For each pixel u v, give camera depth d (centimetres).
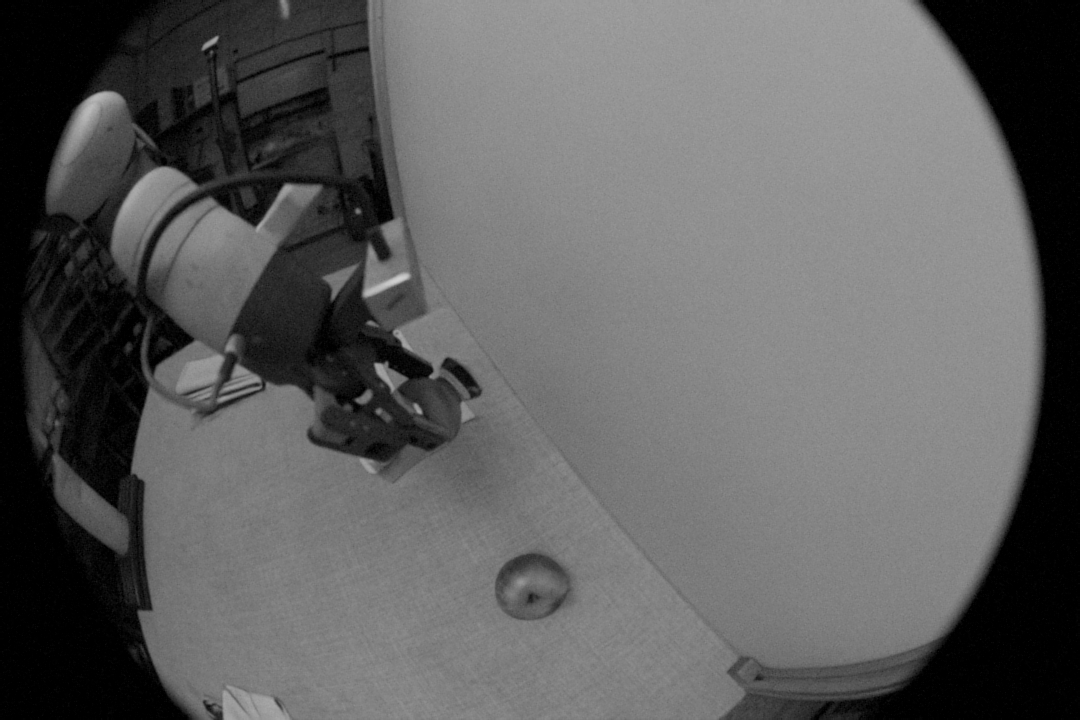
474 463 40.2
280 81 306.9
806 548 11.6
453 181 38.6
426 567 29.5
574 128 17.4
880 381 7.3
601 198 18.3
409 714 14.7
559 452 41.5
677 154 12.6
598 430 30.3
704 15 7.2
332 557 28.4
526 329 36.2
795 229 9.3
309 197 13.3
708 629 22.1
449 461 40.2
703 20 7.4
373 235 13.9
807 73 5.5
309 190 13.3
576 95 15.8
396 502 35.3
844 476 9.3
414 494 36.4
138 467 26.1
